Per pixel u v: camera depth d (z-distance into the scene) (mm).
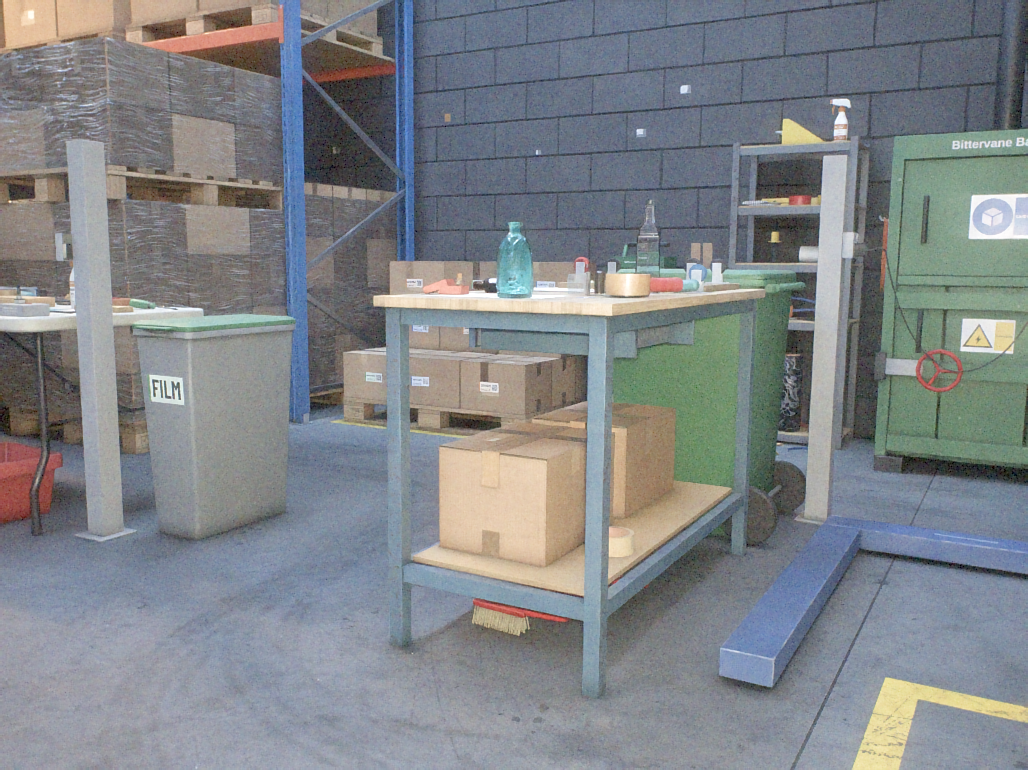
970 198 3866
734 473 2912
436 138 6037
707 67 5102
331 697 1964
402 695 1976
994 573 2785
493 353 5223
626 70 5335
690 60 5144
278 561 2844
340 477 3944
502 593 2062
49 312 3033
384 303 2101
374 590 2601
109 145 4150
